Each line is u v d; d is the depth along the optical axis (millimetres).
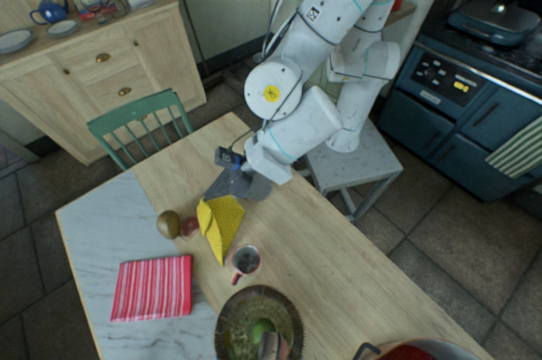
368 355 520
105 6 1382
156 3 1449
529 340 1133
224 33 2251
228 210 741
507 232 1439
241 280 650
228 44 2361
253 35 2476
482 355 531
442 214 1525
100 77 1474
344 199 1481
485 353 533
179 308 598
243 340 561
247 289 550
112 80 1533
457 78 1234
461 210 1534
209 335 579
